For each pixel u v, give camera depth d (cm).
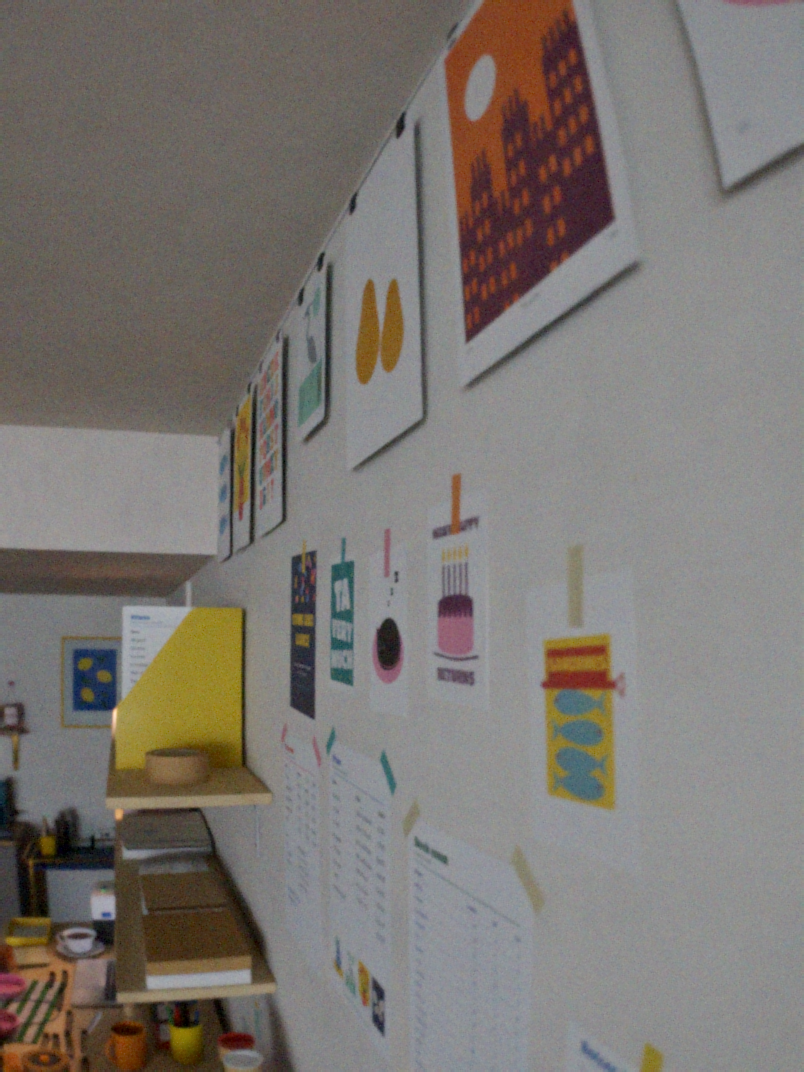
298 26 58.5
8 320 118.8
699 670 31.8
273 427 119.4
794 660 26.7
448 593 57.4
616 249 36.3
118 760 135.2
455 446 57.2
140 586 318.0
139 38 58.1
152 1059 151.9
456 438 57.0
